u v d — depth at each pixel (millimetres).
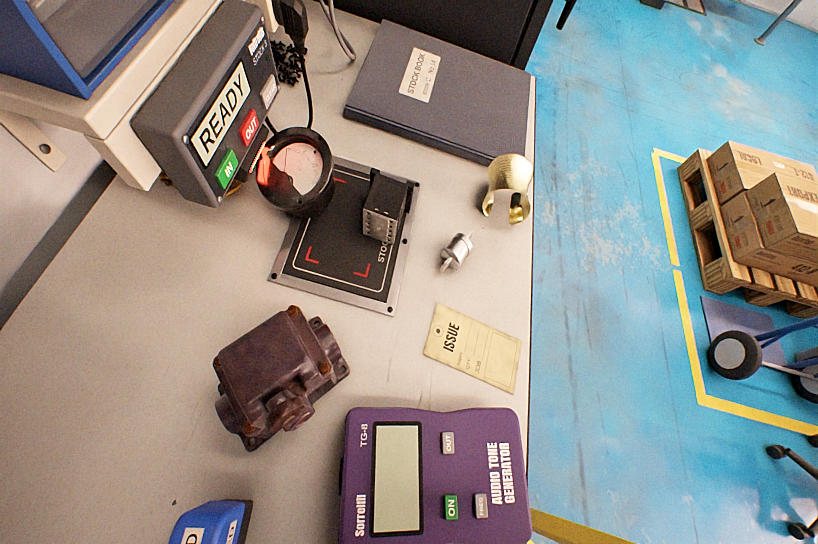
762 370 1535
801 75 2766
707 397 1429
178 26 244
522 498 273
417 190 437
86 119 195
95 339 305
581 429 1278
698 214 1796
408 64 514
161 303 328
